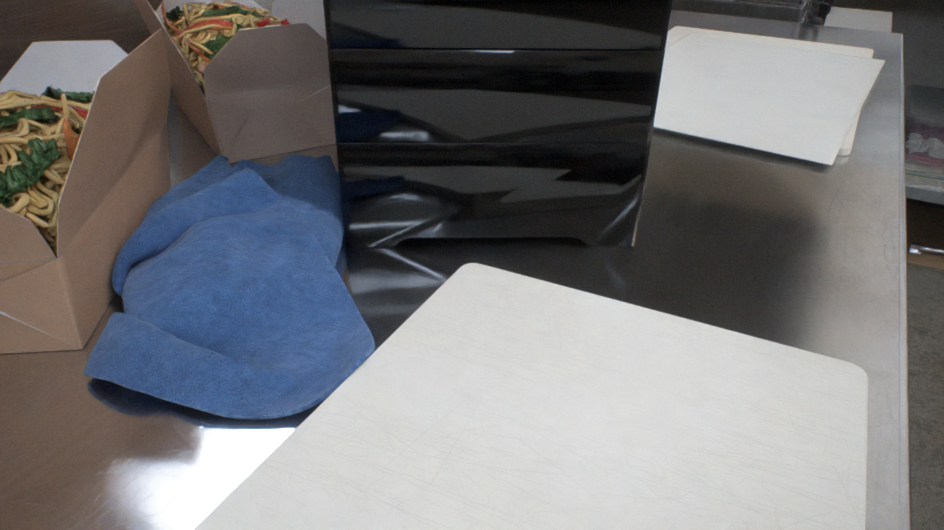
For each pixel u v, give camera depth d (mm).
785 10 1245
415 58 398
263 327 374
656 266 445
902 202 532
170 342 334
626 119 421
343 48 395
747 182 561
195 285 364
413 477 269
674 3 1327
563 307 371
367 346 352
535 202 447
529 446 284
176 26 616
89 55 479
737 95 735
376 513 254
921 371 1779
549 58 401
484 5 385
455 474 271
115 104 363
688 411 303
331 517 253
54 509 276
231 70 533
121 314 350
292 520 251
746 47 920
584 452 282
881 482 294
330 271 407
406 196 442
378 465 274
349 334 371
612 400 309
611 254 457
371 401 306
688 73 807
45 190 337
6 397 331
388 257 450
